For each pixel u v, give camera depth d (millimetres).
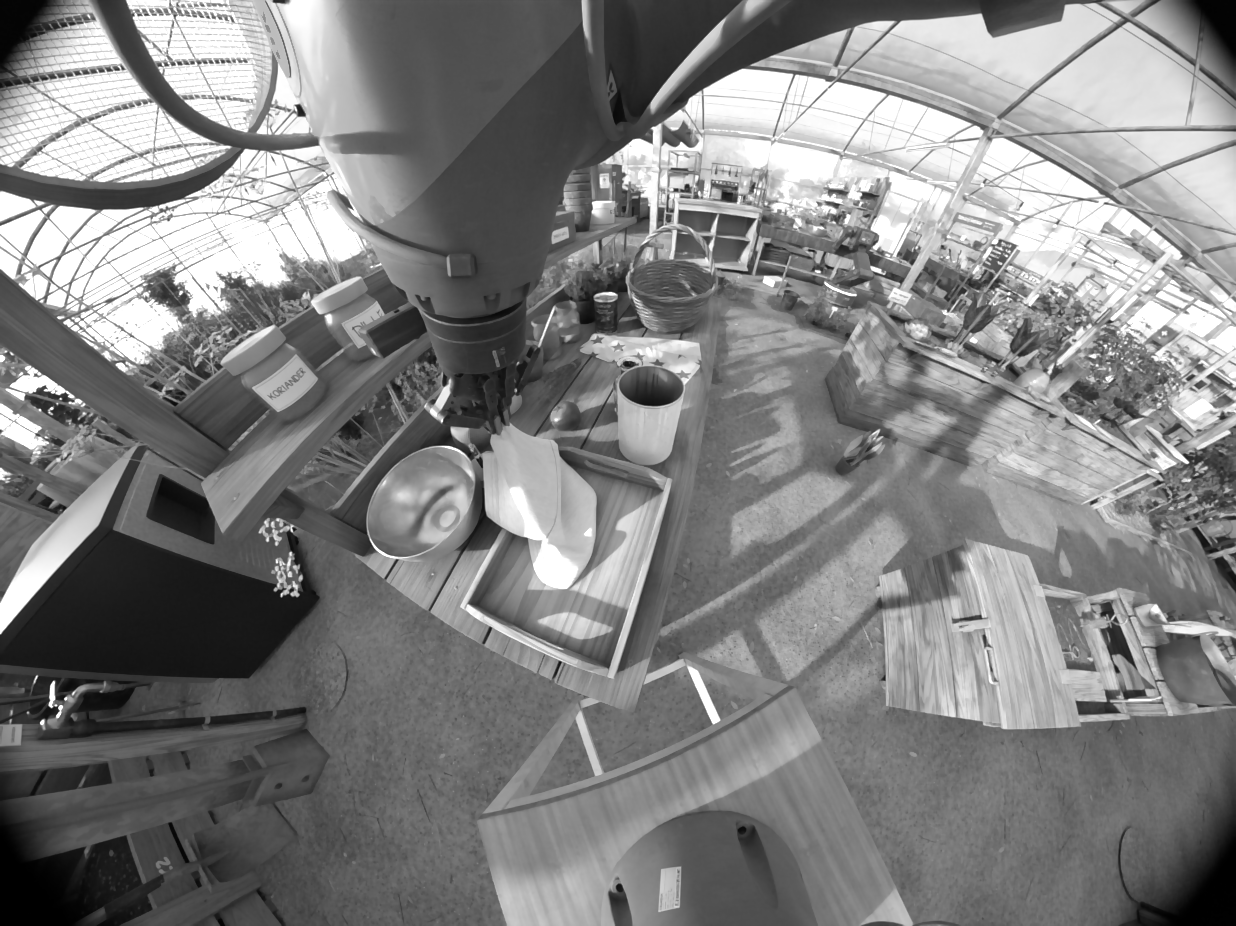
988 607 465
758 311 2729
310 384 199
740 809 186
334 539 321
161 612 338
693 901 97
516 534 380
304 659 752
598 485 464
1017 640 387
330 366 262
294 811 384
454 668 847
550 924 109
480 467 461
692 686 830
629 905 109
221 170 80
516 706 782
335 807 441
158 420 107
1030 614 415
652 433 423
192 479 594
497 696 799
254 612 643
